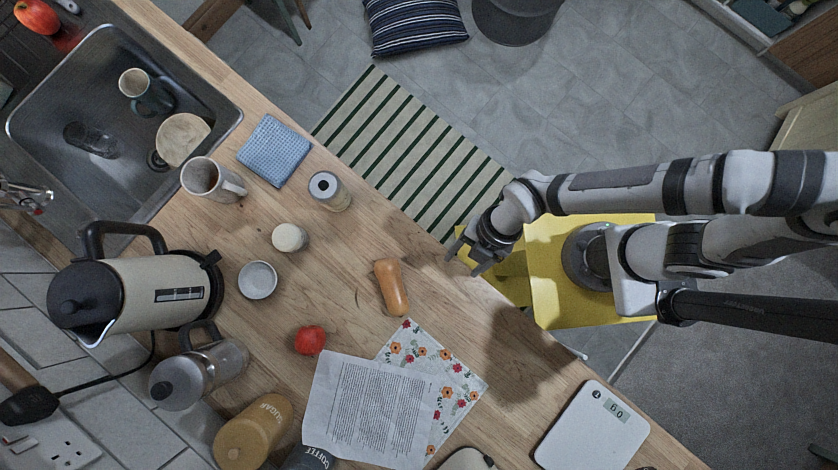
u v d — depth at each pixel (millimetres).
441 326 704
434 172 1655
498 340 703
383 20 1602
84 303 482
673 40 1725
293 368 695
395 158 1660
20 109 738
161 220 717
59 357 551
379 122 1674
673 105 1697
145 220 713
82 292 483
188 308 625
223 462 555
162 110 892
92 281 486
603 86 1702
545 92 1697
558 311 772
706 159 265
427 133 1671
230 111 735
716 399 1583
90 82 807
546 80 1702
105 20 750
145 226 617
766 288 1627
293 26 1583
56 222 713
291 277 710
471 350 701
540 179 391
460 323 705
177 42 749
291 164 719
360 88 1687
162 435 564
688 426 1573
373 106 1680
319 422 685
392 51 1632
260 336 700
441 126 1674
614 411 675
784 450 1567
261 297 677
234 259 712
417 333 702
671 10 1738
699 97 1701
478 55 1710
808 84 1692
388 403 689
